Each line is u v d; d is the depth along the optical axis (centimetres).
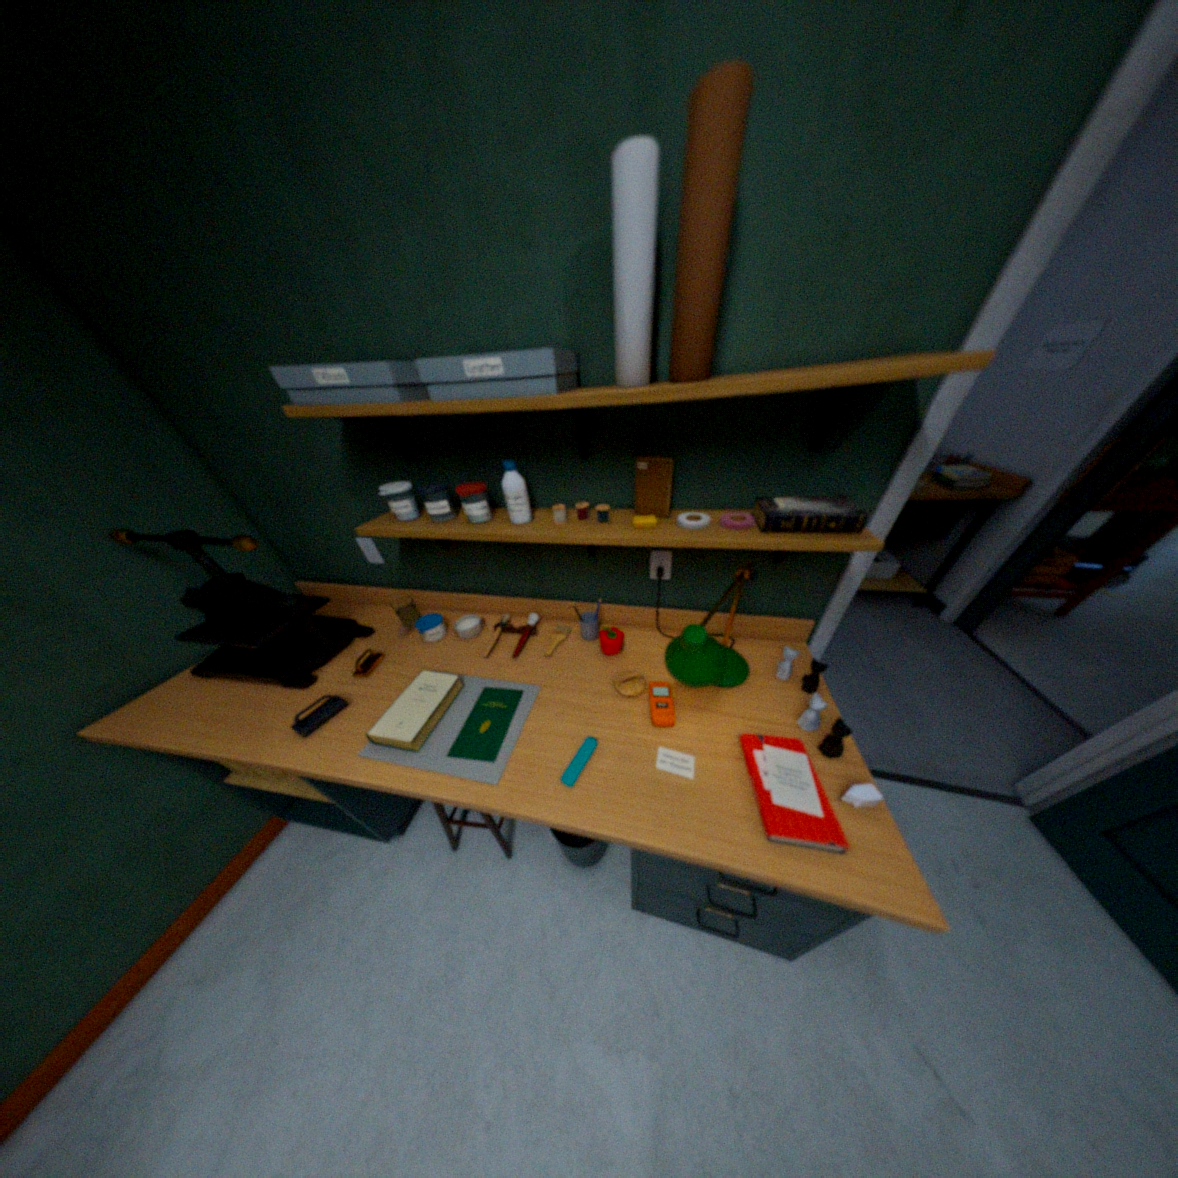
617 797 74.6
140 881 119.4
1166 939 110.4
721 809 71.5
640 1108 95.6
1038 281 205.8
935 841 137.5
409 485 98.9
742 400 77.0
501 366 65.5
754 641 112.0
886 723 178.2
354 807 123.5
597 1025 105.9
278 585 146.9
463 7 56.8
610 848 140.0
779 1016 105.5
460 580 132.4
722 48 53.7
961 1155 90.5
